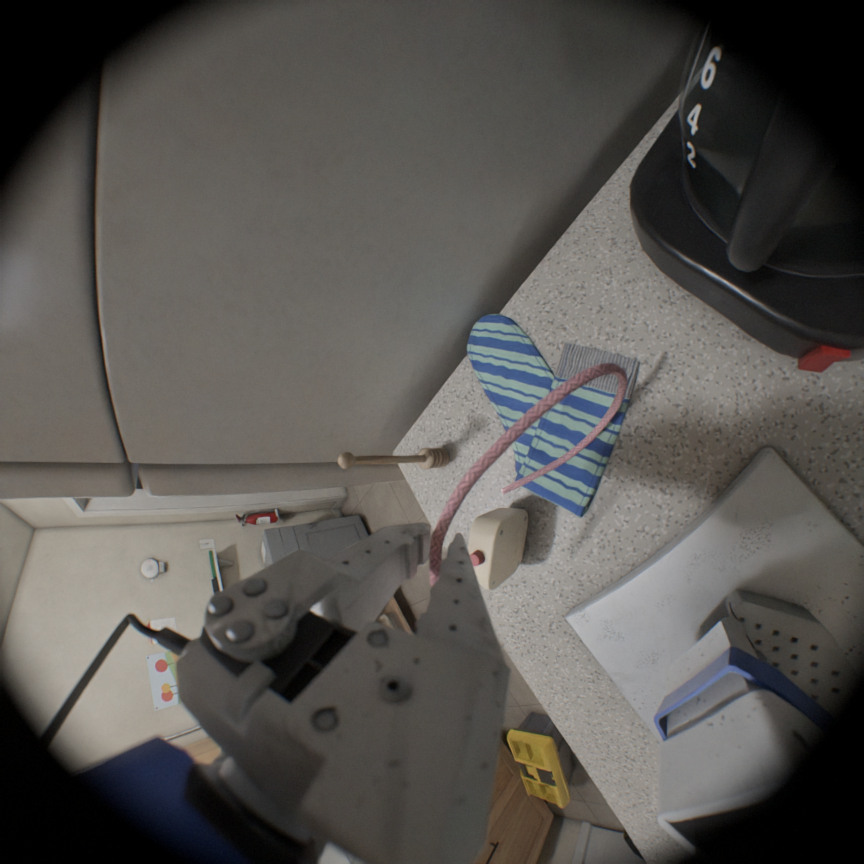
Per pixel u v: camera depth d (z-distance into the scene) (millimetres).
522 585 190
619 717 107
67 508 620
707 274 78
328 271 142
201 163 57
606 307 153
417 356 243
